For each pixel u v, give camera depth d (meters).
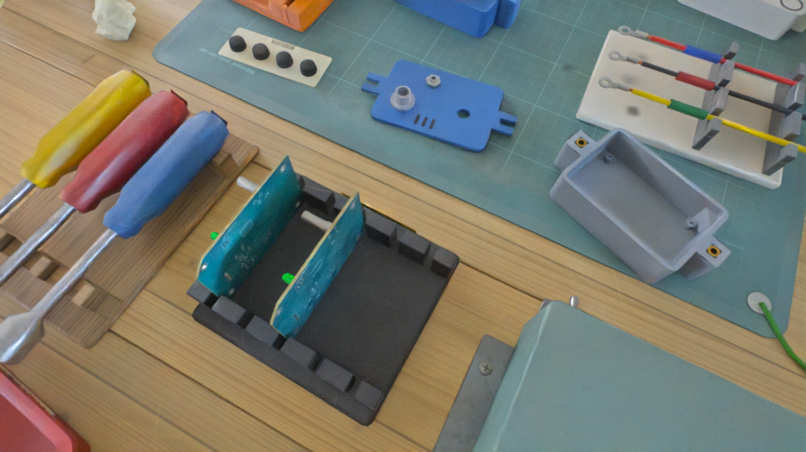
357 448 0.254
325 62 0.370
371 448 0.254
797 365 0.278
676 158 0.337
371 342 0.269
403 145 0.338
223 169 0.305
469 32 0.385
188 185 0.313
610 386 0.218
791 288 0.296
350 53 0.376
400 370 0.266
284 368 0.261
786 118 0.323
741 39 0.391
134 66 0.368
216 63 0.368
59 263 0.269
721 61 0.344
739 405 0.215
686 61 0.368
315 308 0.277
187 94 0.357
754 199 0.324
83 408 0.260
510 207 0.317
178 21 0.390
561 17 0.398
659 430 0.210
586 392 0.216
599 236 0.304
